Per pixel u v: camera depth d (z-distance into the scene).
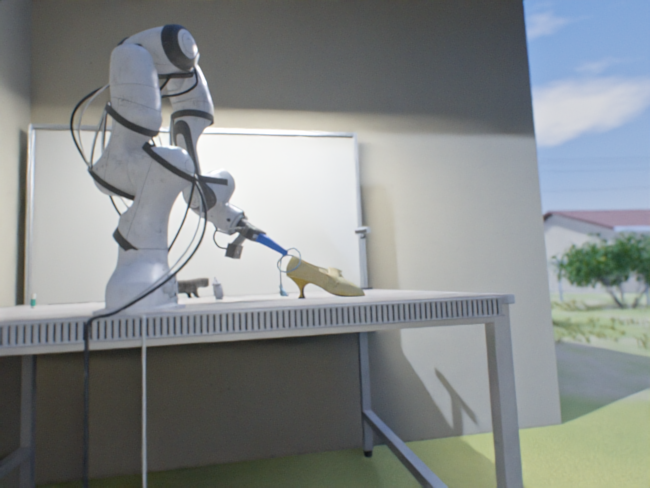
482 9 2.639
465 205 2.491
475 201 2.505
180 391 2.120
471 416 2.374
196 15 2.317
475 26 2.618
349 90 2.432
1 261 1.847
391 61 2.496
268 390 2.195
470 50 2.596
